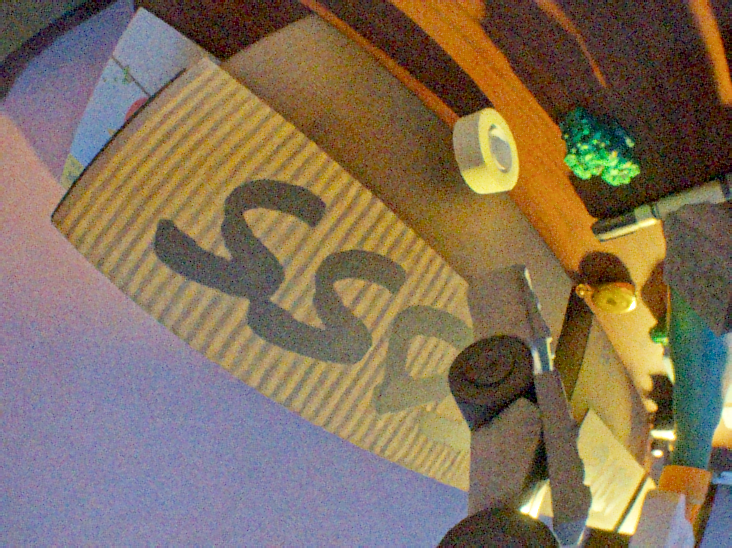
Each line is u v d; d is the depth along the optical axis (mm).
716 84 76
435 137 206
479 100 183
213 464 352
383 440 152
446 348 170
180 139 117
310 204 142
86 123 266
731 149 92
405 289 161
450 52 163
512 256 225
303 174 141
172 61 250
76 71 305
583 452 231
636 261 205
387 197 178
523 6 115
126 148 107
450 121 210
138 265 110
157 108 112
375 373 152
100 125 270
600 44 107
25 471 210
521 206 240
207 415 363
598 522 269
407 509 473
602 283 240
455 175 208
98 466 274
